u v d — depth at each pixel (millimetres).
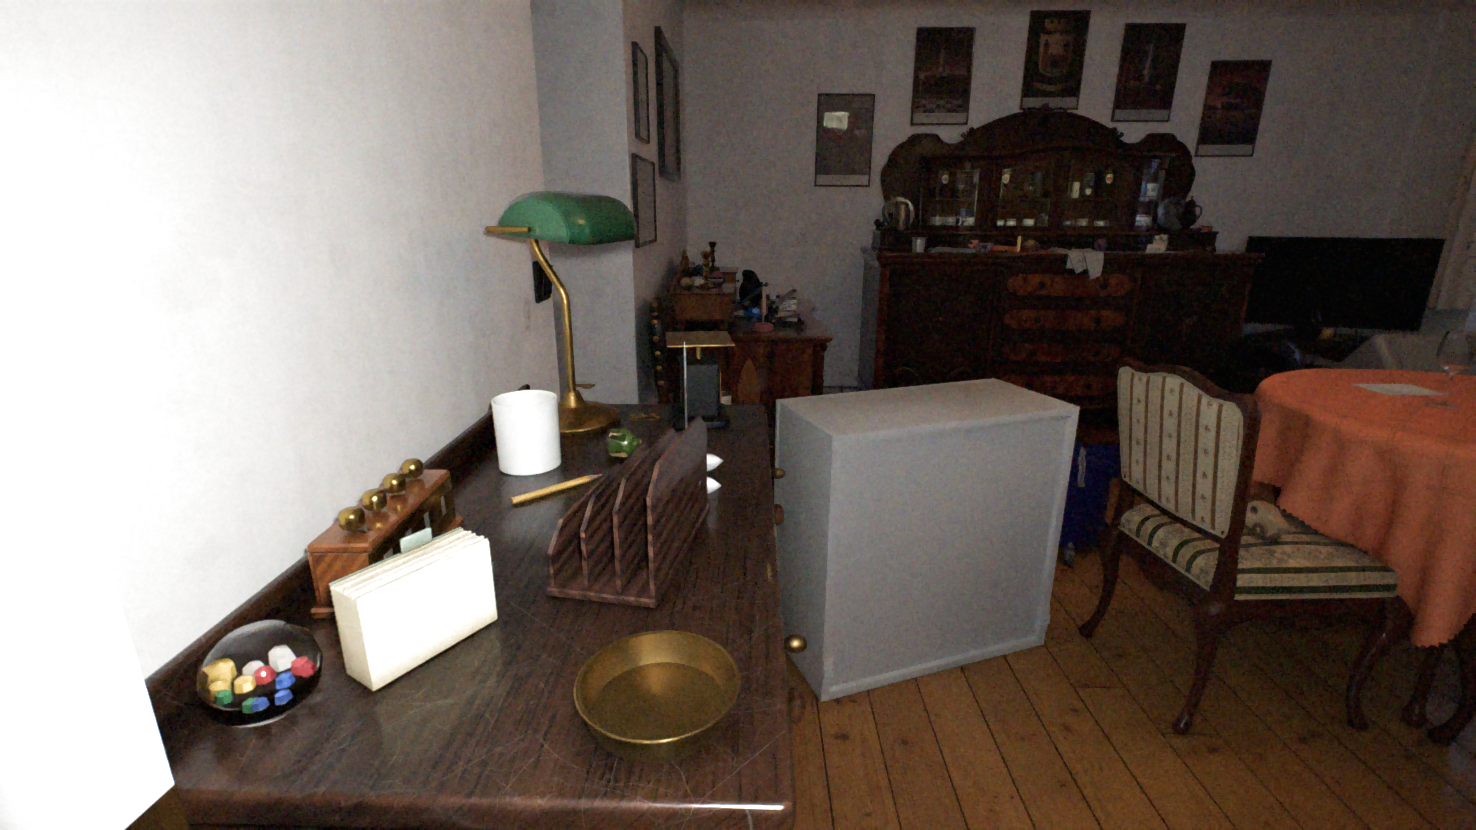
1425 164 4032
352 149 703
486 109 1058
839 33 4033
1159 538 1825
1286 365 3370
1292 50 4000
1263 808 1507
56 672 224
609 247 2374
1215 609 1619
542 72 2219
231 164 540
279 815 393
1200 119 4119
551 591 588
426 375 869
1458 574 1520
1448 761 1635
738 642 528
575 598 586
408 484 663
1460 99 3836
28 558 215
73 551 228
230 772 407
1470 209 3595
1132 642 2083
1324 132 4121
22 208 385
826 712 1793
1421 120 4058
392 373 786
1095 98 4099
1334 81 4041
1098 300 3769
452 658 510
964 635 1970
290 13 606
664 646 501
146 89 463
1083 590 2366
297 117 617
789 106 4154
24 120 386
